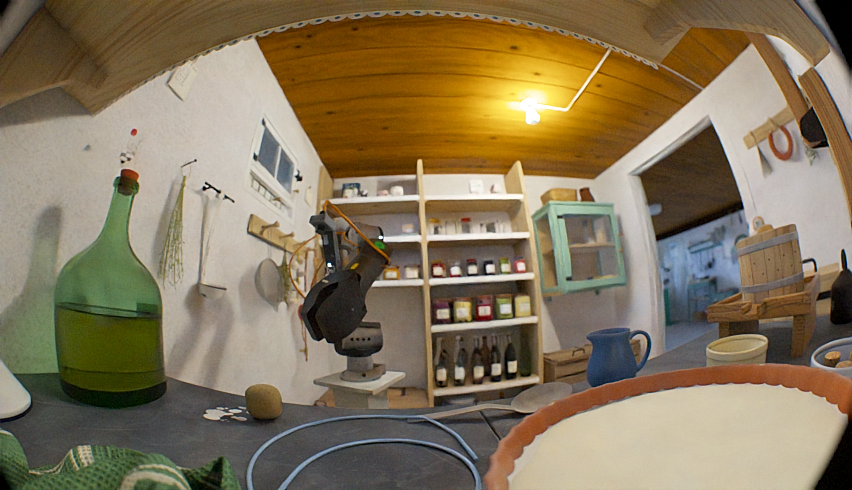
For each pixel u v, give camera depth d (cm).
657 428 11.0
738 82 48.6
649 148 136.4
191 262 56.9
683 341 238.1
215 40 21.1
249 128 84.6
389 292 186.5
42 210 13.5
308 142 151.2
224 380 63.4
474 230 197.5
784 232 12.4
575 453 12.3
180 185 50.1
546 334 180.2
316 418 28.7
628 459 9.3
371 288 186.9
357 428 26.7
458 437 23.2
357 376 58.0
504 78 106.9
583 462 10.9
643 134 133.1
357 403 55.7
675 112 102.7
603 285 154.6
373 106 127.0
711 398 10.3
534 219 195.2
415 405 134.3
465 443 21.7
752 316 14.5
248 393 25.6
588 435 14.0
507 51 90.6
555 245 165.1
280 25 22.1
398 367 174.7
